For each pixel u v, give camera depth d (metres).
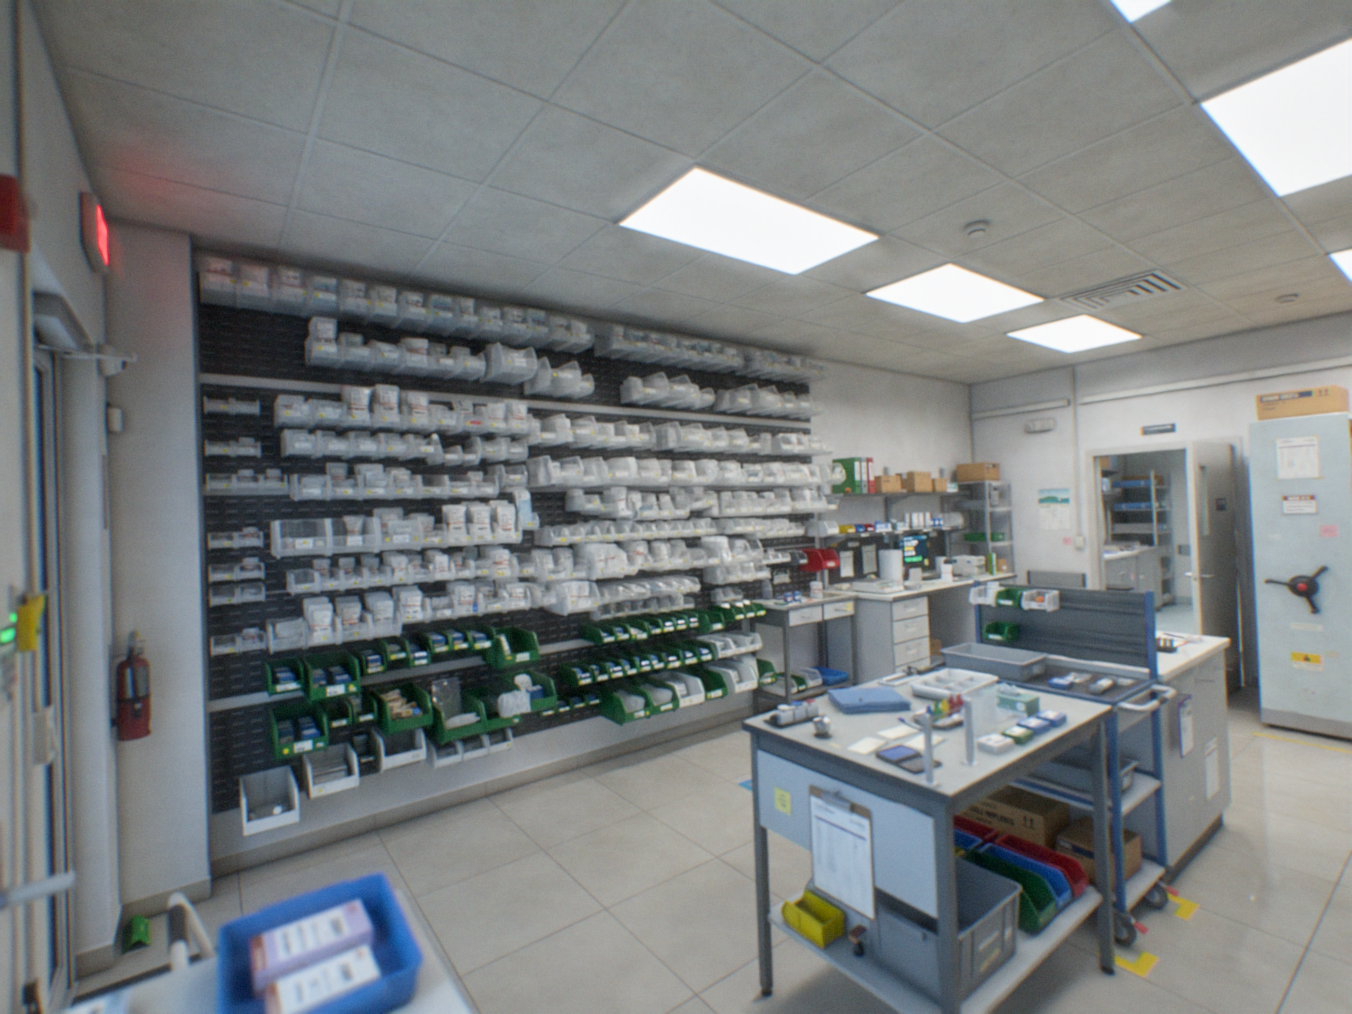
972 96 2.112
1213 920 2.435
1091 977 2.168
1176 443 5.712
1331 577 4.124
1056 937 1.983
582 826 3.358
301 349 3.273
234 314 3.107
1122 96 2.142
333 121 2.118
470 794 3.715
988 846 2.334
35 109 1.610
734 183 2.593
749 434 5.155
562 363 4.166
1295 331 5.084
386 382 3.514
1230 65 2.006
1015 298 4.204
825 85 2.030
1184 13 1.782
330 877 2.960
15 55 1.441
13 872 1.261
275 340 3.206
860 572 5.927
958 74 2.001
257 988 0.967
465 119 2.134
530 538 3.983
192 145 2.221
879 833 1.757
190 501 2.842
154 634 2.753
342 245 3.059
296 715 3.196
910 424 6.529
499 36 1.773
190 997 0.984
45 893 0.939
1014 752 1.821
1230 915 2.460
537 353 4.062
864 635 5.273
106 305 2.693
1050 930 2.017
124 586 2.699
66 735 2.329
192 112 2.046
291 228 2.866
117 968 2.394
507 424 3.637
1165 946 2.304
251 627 3.107
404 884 2.880
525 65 1.890
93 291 2.426
